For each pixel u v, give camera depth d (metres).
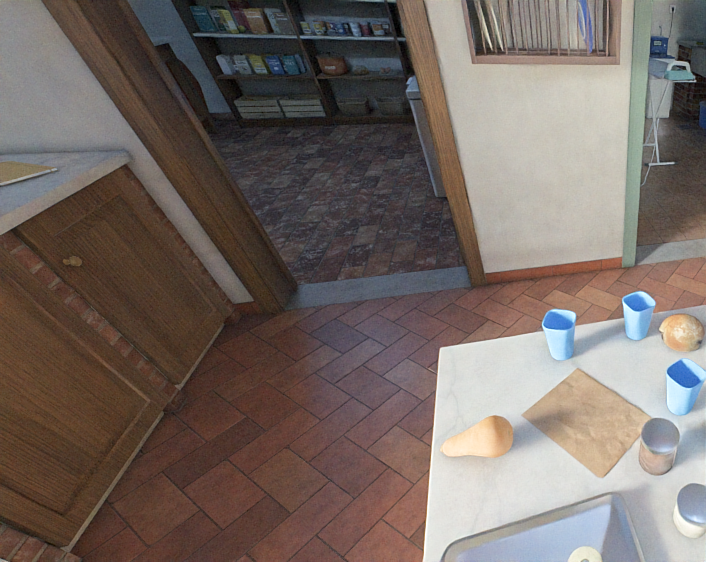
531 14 1.752
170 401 1.696
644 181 3.958
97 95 1.519
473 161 2.059
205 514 1.422
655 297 2.527
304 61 4.621
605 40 1.846
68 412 1.305
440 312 2.314
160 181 1.736
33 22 1.367
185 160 1.718
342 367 1.964
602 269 2.725
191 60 4.348
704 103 5.392
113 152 1.610
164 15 4.090
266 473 1.543
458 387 0.799
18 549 1.147
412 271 2.610
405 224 3.071
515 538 0.590
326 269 2.575
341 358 2.008
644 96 2.091
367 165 3.917
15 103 1.471
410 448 1.655
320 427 1.707
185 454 1.585
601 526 0.609
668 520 0.623
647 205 3.543
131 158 1.652
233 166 3.739
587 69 1.949
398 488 1.525
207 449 1.606
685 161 4.457
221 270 2.032
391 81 4.972
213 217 1.864
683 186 3.911
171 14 4.100
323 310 2.275
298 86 4.743
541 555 0.575
